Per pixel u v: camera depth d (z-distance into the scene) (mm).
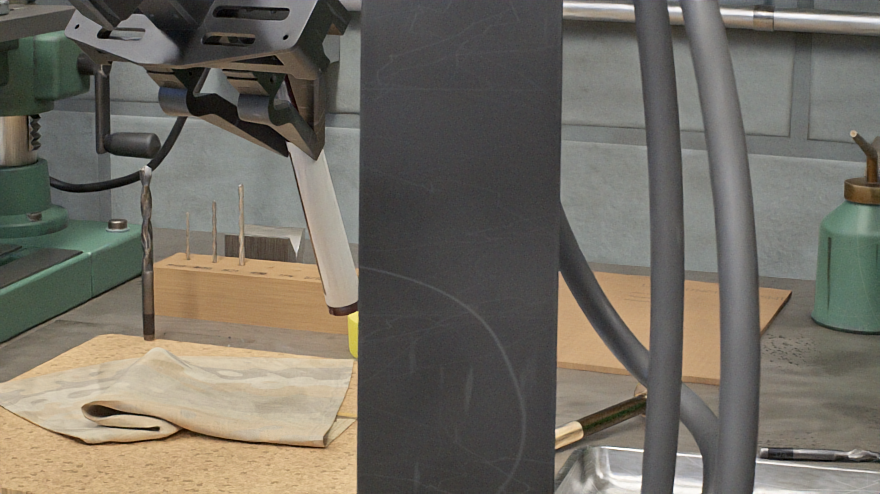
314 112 872
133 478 898
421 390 355
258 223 1513
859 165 1353
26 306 1185
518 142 351
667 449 345
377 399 356
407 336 355
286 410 1007
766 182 1378
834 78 1344
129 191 1544
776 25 1329
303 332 1199
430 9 349
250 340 1178
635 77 1391
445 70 350
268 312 1211
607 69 1396
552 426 356
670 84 340
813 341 1192
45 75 1303
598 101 1404
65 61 1309
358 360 355
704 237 1401
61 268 1229
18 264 1220
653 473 345
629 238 1420
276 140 899
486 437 356
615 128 1406
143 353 1125
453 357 355
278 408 1011
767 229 1385
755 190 1381
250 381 1065
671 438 345
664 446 344
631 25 1383
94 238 1316
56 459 923
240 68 811
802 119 1360
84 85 1341
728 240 289
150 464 920
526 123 351
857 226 1202
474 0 349
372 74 350
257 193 1508
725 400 285
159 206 1538
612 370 1111
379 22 349
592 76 1401
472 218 353
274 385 1058
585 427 974
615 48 1391
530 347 355
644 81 341
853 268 1204
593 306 406
